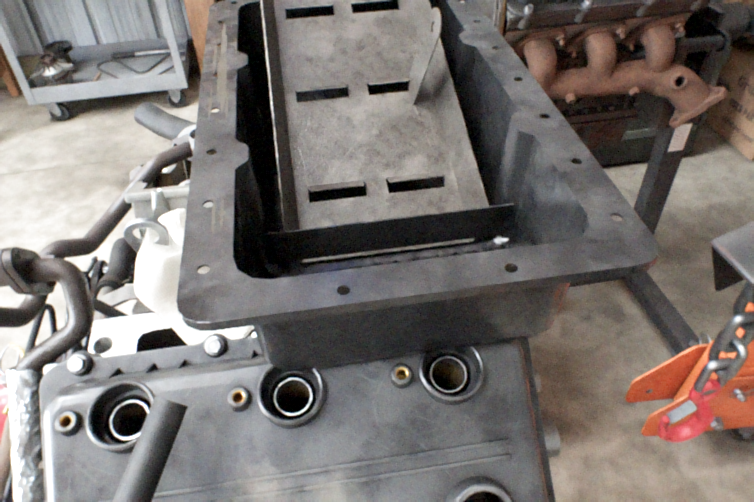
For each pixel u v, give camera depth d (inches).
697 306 70.67
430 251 18.50
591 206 13.86
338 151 20.15
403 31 22.94
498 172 19.11
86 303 16.91
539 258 12.65
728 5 49.21
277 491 15.04
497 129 18.87
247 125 19.84
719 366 22.85
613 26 39.43
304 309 11.78
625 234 13.13
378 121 20.81
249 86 20.12
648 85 41.71
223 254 13.00
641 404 60.89
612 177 90.93
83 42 119.27
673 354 60.52
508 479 15.54
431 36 19.12
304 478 15.19
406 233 17.56
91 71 114.54
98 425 15.33
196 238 13.41
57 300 74.81
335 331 13.96
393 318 13.95
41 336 70.39
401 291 12.06
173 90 109.02
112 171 96.57
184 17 119.71
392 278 12.34
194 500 14.92
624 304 71.28
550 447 18.87
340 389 15.59
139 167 31.67
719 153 94.93
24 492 17.13
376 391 15.65
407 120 20.86
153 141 103.27
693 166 92.44
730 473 55.09
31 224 86.70
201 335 20.06
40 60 103.29
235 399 15.48
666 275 74.73
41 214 88.44
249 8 23.74
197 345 17.16
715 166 92.26
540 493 15.63
